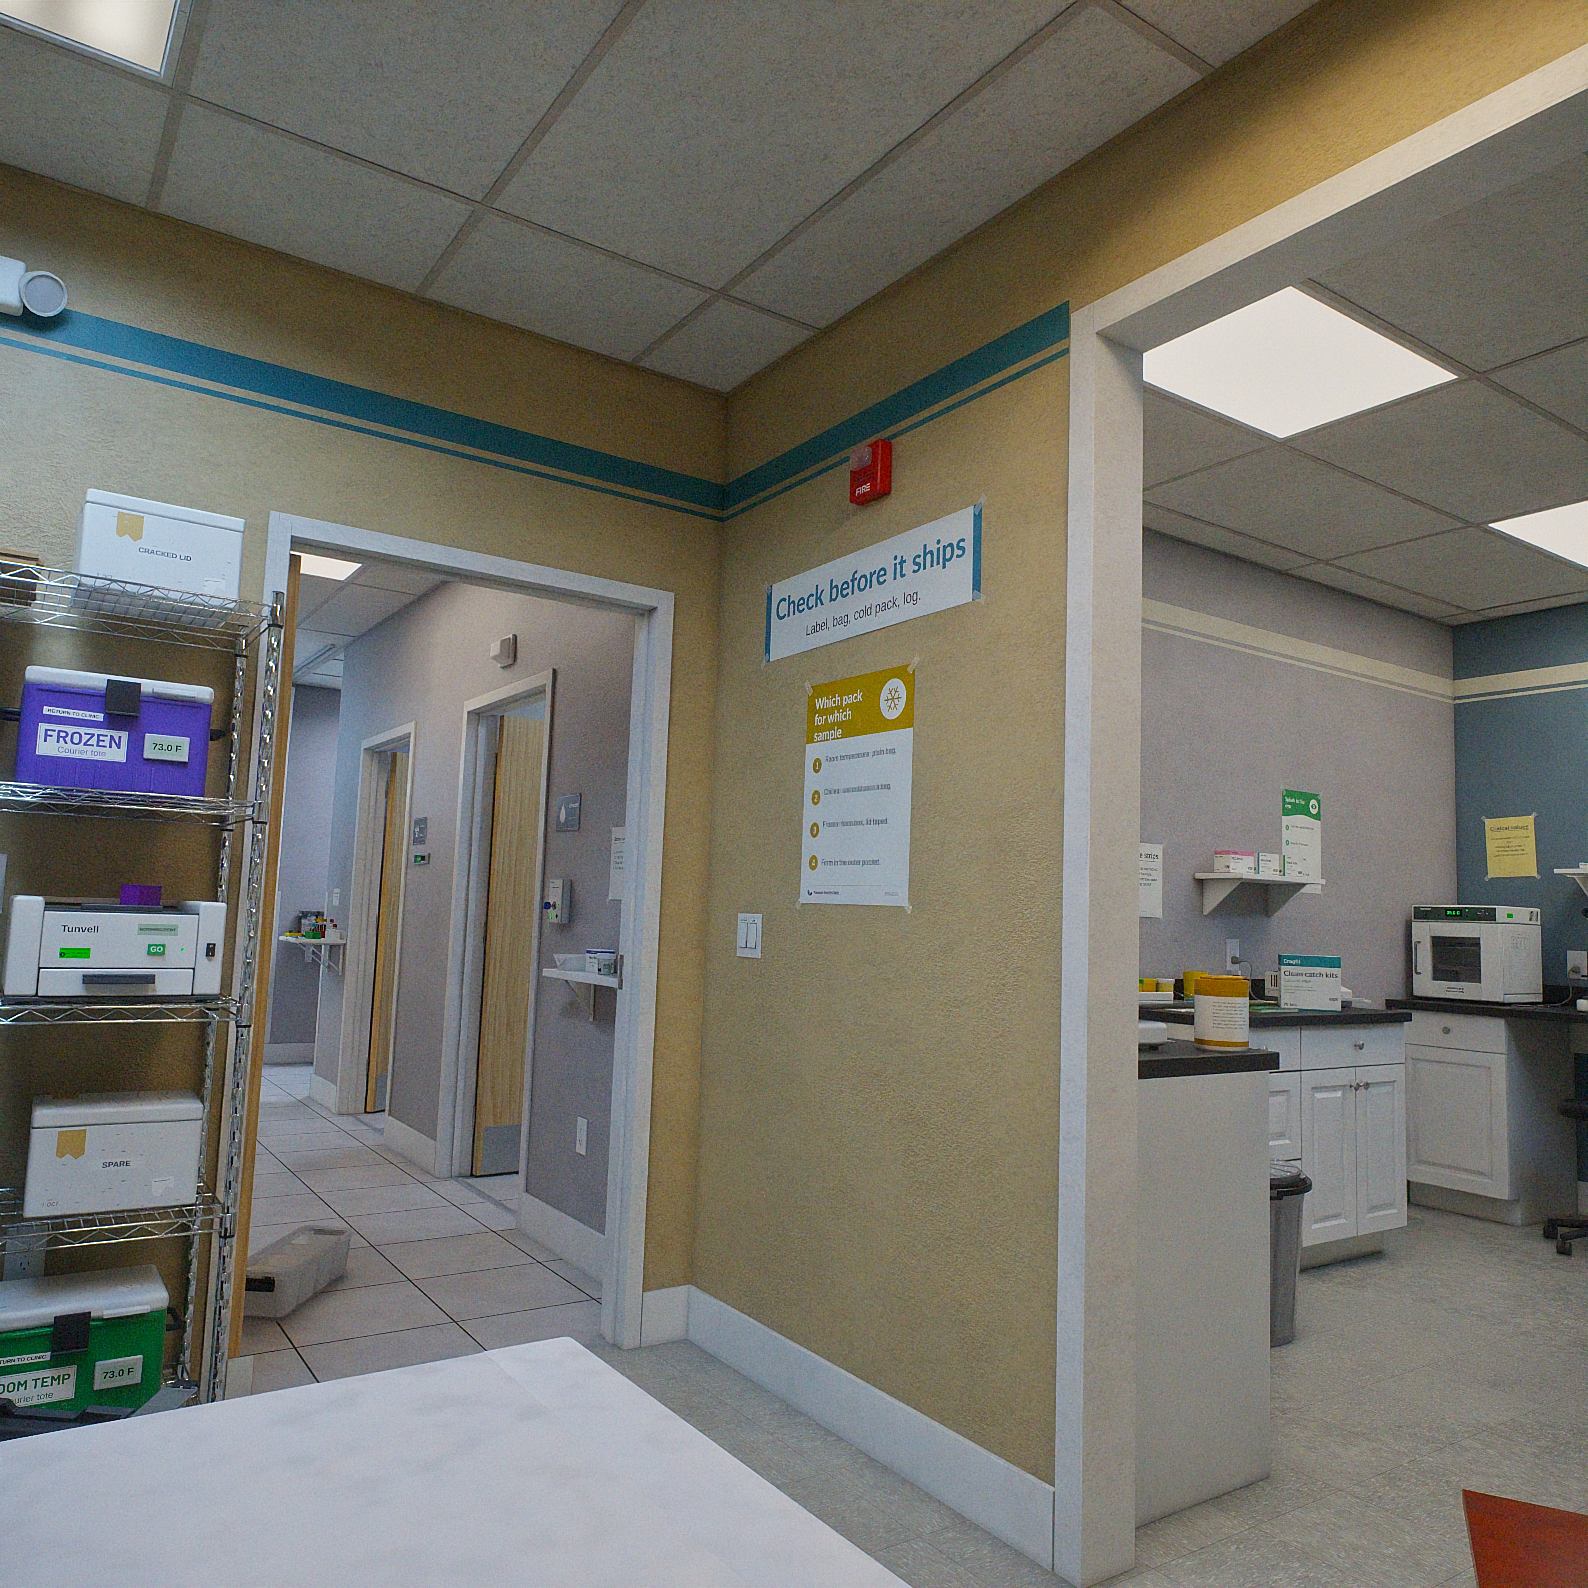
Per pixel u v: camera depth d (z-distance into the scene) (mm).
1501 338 3075
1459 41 1801
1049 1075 2306
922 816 2684
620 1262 3258
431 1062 5349
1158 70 2159
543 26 2106
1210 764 4784
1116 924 2285
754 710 3318
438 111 2343
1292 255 2062
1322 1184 4142
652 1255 3282
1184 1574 2191
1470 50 1786
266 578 2816
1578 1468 2693
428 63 2210
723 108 2303
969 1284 2438
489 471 3154
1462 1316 3750
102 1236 2561
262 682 2797
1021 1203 2339
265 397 2850
